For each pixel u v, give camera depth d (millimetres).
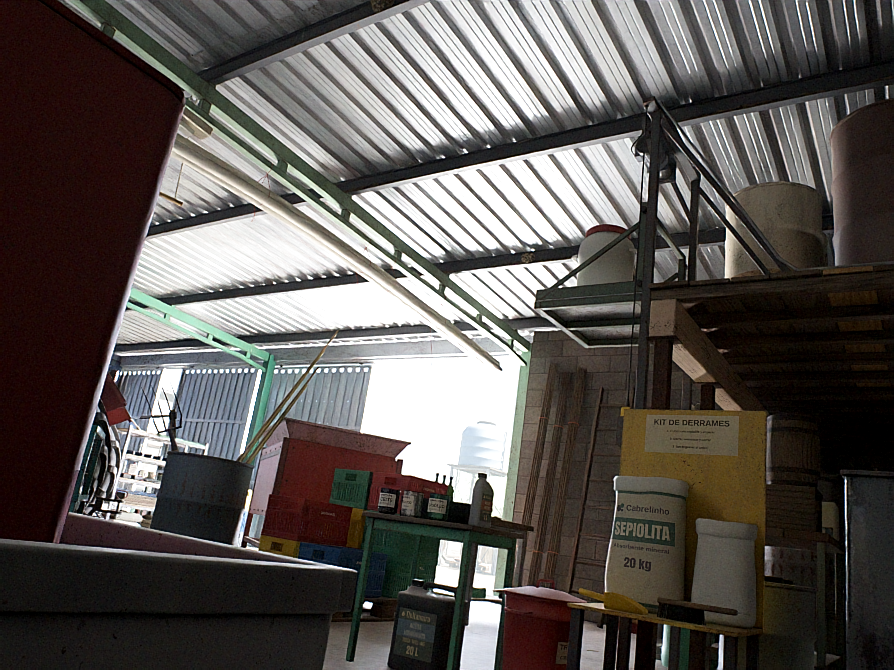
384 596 4823
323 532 4799
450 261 6969
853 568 1630
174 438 4533
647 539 2748
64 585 307
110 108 491
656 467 3051
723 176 4931
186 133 4399
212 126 4688
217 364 11855
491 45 4099
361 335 9446
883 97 3955
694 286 3314
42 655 304
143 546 581
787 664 2727
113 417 6241
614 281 3748
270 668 411
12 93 436
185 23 4371
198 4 4192
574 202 5557
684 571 2849
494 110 4657
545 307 3828
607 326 3977
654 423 3118
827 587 4471
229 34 4400
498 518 5475
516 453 7962
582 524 6971
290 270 7961
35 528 435
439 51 4264
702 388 3978
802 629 2778
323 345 10511
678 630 3615
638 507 2815
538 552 7093
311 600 430
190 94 4859
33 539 434
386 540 4950
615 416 7446
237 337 10926
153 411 12515
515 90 4433
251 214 6476
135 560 335
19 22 441
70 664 314
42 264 447
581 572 7109
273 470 5867
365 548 3232
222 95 4746
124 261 496
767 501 3737
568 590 6646
